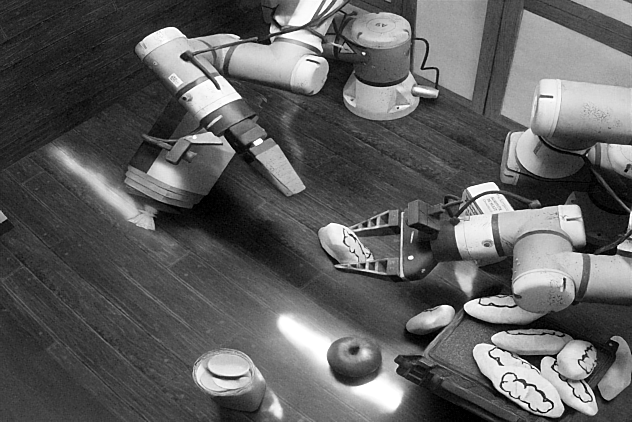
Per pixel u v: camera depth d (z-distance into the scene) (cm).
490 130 119.1
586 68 169.4
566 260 71.1
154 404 91.7
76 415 63.5
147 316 100.5
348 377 92.8
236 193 113.7
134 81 128.3
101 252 108.0
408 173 114.2
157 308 101.2
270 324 98.6
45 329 99.8
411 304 99.3
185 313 100.5
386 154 117.0
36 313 101.6
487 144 117.1
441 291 100.3
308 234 107.9
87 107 124.5
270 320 99.0
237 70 89.1
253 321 99.1
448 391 71.3
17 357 67.0
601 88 69.1
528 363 82.6
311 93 89.0
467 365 85.7
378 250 105.3
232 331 98.2
